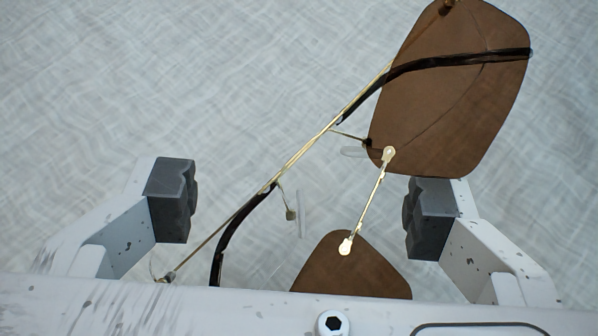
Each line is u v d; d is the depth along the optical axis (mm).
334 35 245
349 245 125
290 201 205
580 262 199
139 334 81
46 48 234
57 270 99
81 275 98
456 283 126
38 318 82
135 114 220
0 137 212
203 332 82
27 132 214
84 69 230
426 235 125
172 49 237
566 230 205
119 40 238
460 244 120
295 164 213
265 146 216
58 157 209
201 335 82
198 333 82
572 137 225
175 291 89
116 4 248
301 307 88
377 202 207
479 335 85
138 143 214
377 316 87
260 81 231
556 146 223
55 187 203
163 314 84
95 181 205
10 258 189
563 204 210
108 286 89
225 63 235
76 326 82
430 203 123
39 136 213
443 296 190
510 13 258
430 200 124
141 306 85
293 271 192
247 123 221
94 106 221
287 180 209
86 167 208
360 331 84
